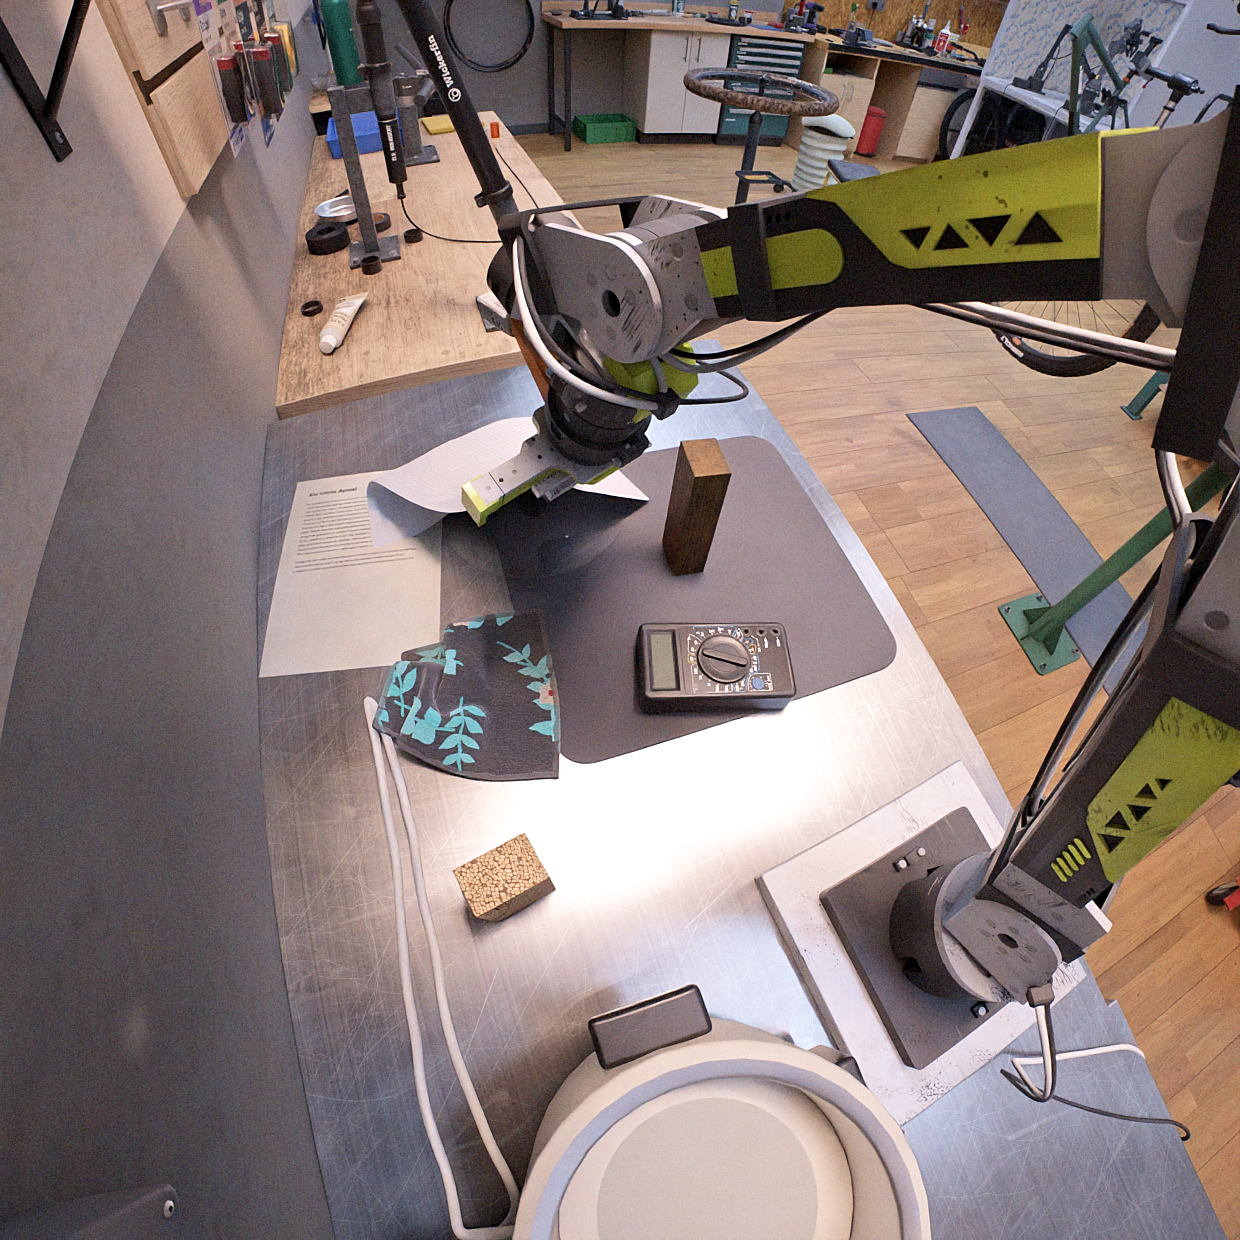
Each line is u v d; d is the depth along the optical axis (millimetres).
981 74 3414
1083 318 2804
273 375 688
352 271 851
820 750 461
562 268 233
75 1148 149
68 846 203
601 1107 223
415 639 495
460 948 374
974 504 1874
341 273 848
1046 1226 277
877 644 511
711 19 3123
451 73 485
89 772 230
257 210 694
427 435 624
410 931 378
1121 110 3025
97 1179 151
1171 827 146
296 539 545
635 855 415
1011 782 1366
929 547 1755
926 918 318
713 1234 230
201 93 460
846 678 492
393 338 744
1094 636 1612
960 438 2050
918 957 322
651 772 447
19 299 223
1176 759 136
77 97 273
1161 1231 268
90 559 266
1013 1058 315
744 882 407
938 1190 295
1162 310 91
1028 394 2281
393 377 700
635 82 3409
